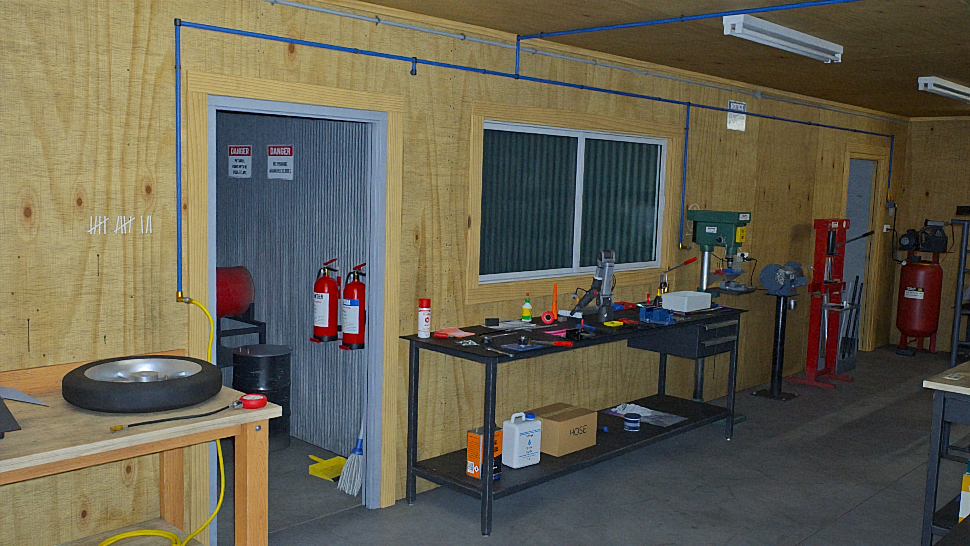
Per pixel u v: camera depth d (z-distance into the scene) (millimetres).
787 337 8157
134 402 3047
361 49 4290
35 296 3309
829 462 5694
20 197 3236
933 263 9482
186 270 3742
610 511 4727
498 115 5012
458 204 4879
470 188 4910
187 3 3625
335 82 4199
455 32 4731
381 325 4560
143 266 3603
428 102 4641
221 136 6268
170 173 3646
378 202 4472
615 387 6184
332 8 4144
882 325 9952
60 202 3340
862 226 10304
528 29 4889
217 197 6358
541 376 5568
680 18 4315
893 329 10131
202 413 3124
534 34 4974
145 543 3483
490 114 4963
